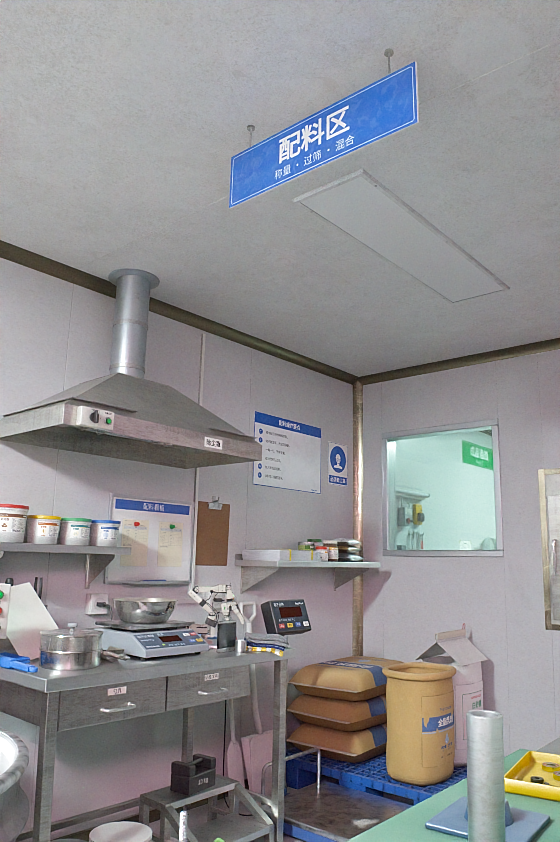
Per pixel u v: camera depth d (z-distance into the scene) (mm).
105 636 2464
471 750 675
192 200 2309
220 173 2142
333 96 1766
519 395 3766
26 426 2384
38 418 2334
